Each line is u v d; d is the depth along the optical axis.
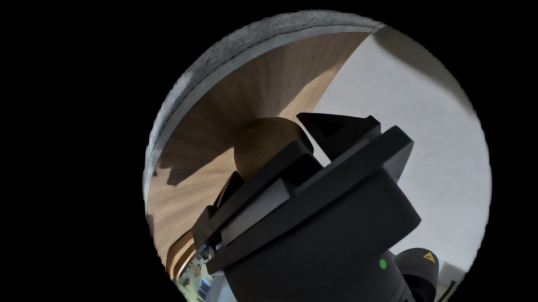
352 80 0.119
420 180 0.143
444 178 0.104
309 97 0.130
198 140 0.050
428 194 0.142
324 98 0.184
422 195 0.155
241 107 0.061
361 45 0.072
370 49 0.070
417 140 0.110
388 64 0.072
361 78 0.108
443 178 0.106
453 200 0.104
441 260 0.184
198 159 0.064
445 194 0.113
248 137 0.076
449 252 0.147
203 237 0.054
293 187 0.052
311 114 0.083
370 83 0.105
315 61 0.063
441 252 0.174
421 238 0.224
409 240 0.286
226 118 0.058
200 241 0.054
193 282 2.439
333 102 0.176
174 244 0.107
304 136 0.088
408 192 0.181
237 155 0.079
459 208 0.098
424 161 0.119
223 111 0.050
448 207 0.117
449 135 0.072
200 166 0.073
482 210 0.056
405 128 0.114
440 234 0.157
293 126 0.083
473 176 0.063
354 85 0.123
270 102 0.082
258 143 0.073
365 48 0.072
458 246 0.117
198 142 0.052
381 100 0.112
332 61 0.074
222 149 0.085
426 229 0.190
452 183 0.096
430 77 0.051
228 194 0.077
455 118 0.056
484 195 0.050
